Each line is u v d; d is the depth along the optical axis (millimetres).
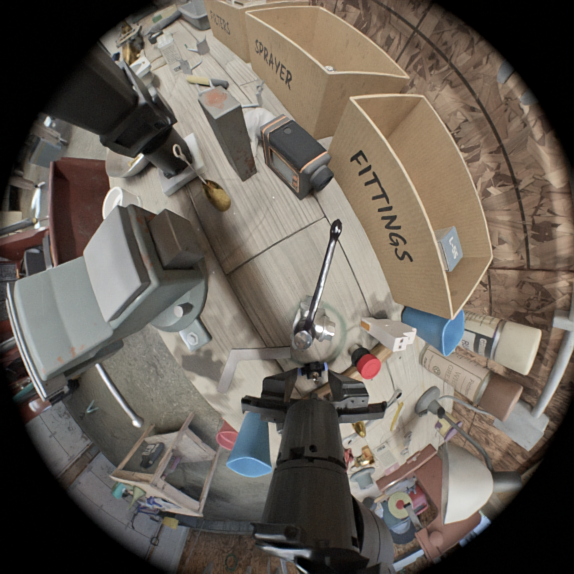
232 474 1167
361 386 136
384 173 123
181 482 1156
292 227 211
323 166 142
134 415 140
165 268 114
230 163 175
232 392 227
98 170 538
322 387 228
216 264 206
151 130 82
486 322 121
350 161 154
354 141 127
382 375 249
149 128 78
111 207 148
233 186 197
